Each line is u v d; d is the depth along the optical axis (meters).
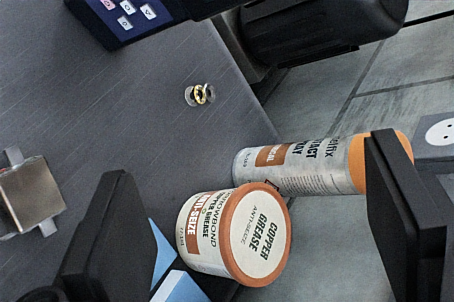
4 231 0.394
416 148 0.551
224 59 0.609
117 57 0.492
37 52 0.430
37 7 0.434
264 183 0.509
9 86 0.409
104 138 0.471
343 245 0.556
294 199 0.679
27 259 0.405
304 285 0.537
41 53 0.433
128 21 0.427
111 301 0.103
